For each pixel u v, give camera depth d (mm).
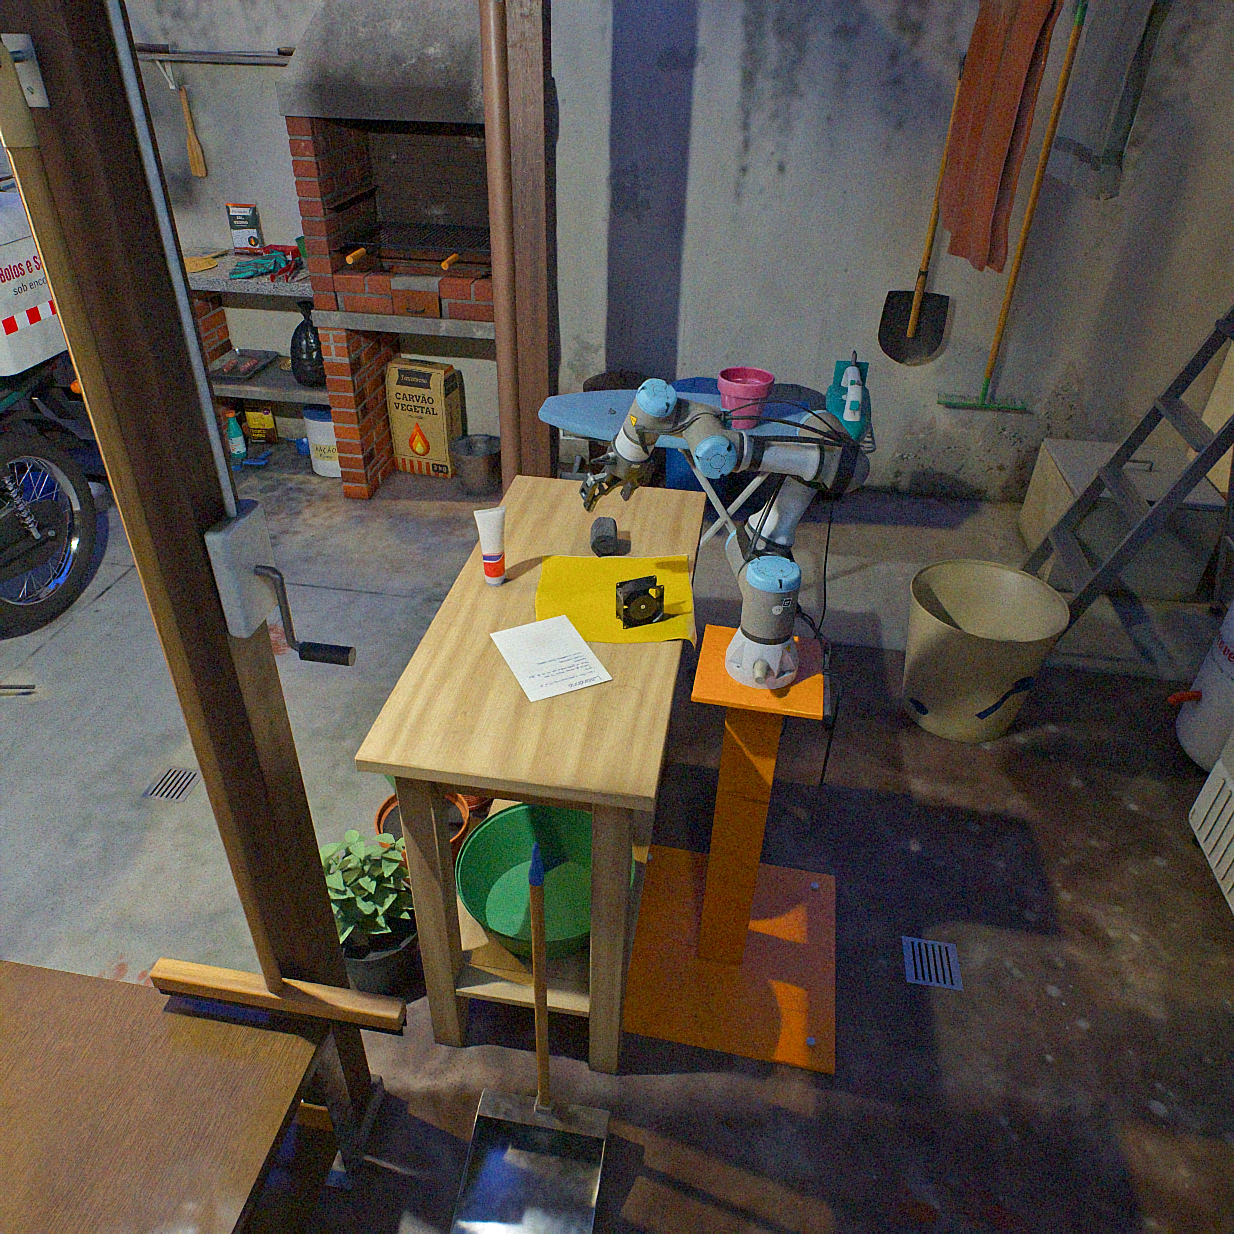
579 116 3401
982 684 2510
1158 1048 1899
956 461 3881
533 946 1429
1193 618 3220
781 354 3758
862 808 2444
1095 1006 1975
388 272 3393
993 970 2044
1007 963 2059
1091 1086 1830
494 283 2522
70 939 2071
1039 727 2726
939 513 3841
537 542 1942
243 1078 1366
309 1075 1394
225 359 4045
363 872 1837
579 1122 1686
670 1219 1620
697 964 2030
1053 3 1239
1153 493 3169
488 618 1706
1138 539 2764
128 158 817
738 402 2309
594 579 1823
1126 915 2173
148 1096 1341
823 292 3597
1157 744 2673
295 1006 1387
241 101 3572
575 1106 1710
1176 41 2986
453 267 3731
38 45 741
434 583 3327
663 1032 1896
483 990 1761
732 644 1611
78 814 2381
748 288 3637
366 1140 1712
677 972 2013
